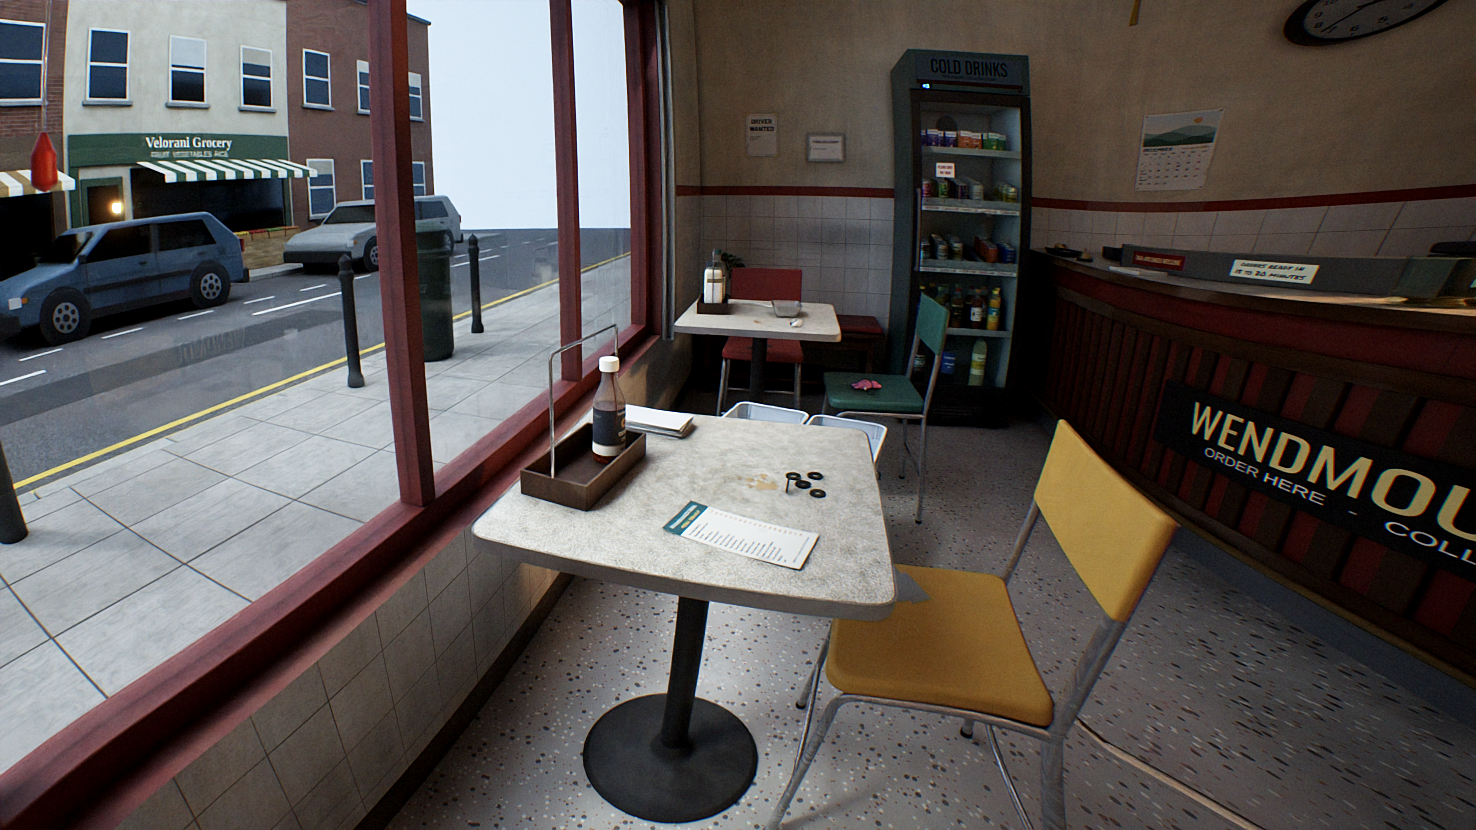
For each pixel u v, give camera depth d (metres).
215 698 0.690
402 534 1.113
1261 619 1.213
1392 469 1.040
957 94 2.385
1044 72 2.562
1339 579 1.119
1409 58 2.038
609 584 1.817
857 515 0.803
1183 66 2.261
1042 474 0.842
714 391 3.603
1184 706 1.002
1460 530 0.978
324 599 0.914
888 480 2.274
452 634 1.180
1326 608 1.098
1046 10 2.480
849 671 0.774
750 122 3.494
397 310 1.116
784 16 3.255
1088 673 0.578
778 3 3.251
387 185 1.073
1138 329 1.664
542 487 0.937
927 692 0.693
